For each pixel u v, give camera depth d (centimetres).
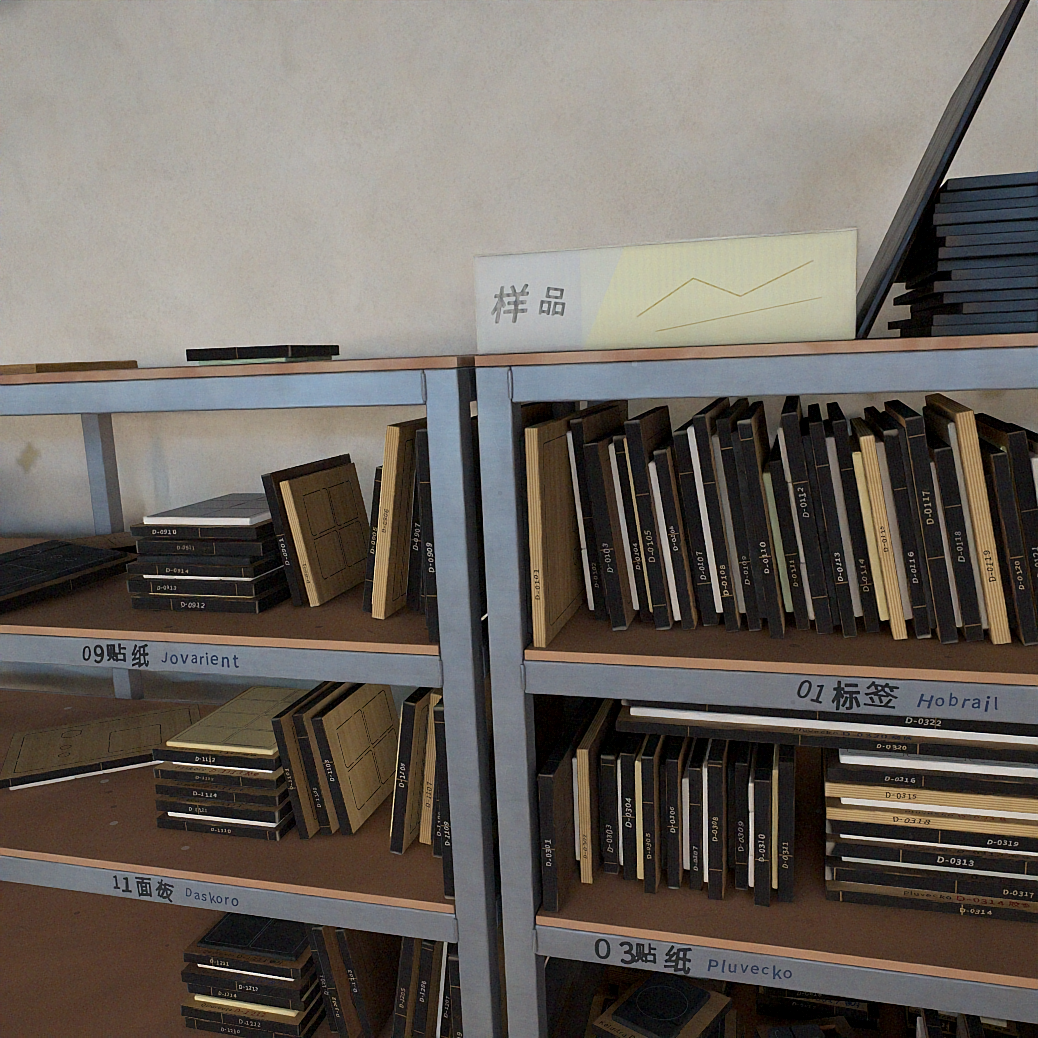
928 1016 125.7
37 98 203.4
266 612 129.7
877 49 158.9
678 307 100.2
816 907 113.9
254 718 147.5
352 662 115.2
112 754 161.1
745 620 116.7
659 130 170.5
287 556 131.1
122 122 199.0
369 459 197.5
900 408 113.7
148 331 206.3
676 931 110.4
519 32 174.1
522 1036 118.1
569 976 159.1
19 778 153.9
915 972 103.2
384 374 107.4
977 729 112.4
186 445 208.8
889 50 158.5
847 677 99.5
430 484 109.5
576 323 103.4
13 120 206.0
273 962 142.3
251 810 135.5
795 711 118.1
